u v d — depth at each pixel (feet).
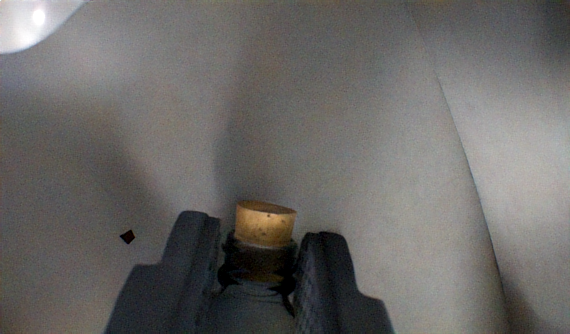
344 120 0.382
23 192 0.308
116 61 0.318
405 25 0.386
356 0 0.369
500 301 0.481
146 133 0.334
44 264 0.321
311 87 0.369
